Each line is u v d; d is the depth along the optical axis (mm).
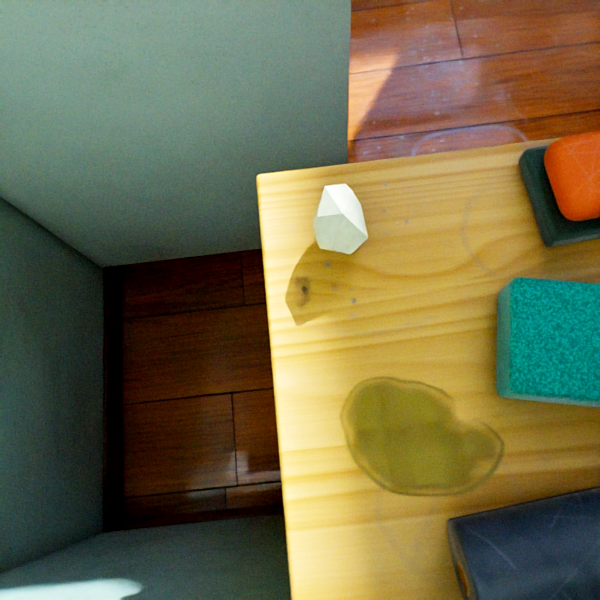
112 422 1150
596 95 1357
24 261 903
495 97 1373
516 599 236
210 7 529
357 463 304
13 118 663
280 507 1077
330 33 580
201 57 595
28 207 892
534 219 337
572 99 1358
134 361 1245
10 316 845
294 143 787
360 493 300
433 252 336
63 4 507
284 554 674
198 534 913
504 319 301
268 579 557
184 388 1221
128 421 1209
